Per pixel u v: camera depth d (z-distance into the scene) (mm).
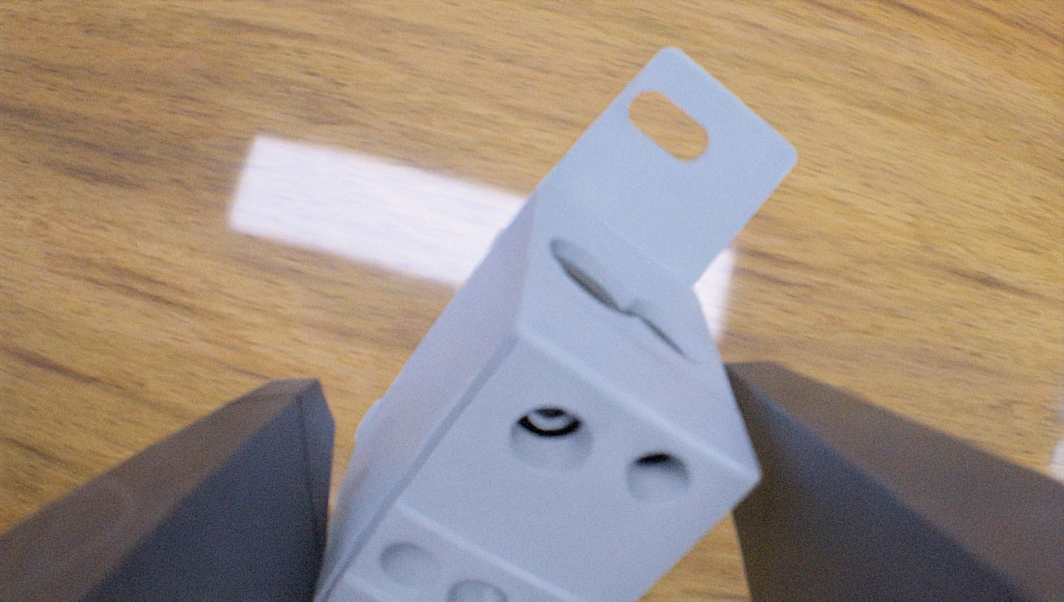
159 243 153
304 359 163
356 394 166
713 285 193
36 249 141
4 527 131
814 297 200
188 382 153
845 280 203
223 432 64
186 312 154
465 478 72
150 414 149
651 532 79
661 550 80
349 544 75
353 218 169
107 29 150
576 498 75
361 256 169
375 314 169
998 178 220
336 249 167
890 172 209
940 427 207
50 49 143
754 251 196
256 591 59
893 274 207
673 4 196
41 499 136
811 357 198
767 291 196
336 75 169
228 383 156
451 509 73
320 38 169
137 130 152
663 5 195
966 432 209
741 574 188
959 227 214
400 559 78
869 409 79
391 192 172
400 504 72
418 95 175
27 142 141
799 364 197
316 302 165
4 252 137
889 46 213
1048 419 218
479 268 102
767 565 86
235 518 57
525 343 67
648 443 74
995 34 225
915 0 217
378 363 168
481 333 77
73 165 146
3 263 137
